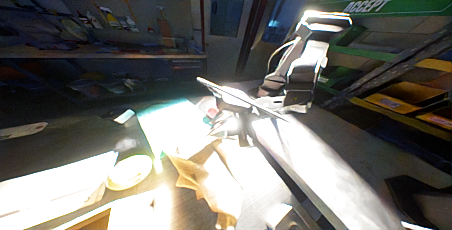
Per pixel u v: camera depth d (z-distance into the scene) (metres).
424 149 0.834
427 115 0.608
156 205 0.210
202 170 0.244
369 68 0.948
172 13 1.371
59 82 1.275
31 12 1.003
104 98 1.345
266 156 0.869
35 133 0.303
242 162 0.291
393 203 0.246
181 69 1.440
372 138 0.417
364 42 0.929
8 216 0.179
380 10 0.605
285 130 0.403
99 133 0.323
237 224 0.200
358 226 0.208
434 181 0.300
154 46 1.502
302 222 0.190
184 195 0.226
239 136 0.182
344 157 0.333
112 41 1.347
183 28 1.545
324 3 0.790
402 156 0.360
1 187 0.206
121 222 0.133
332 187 0.260
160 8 1.266
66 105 1.374
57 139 0.295
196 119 0.410
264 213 0.216
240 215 0.210
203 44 1.861
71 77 1.519
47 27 0.836
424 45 0.530
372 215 0.224
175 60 1.299
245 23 1.923
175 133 0.348
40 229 0.173
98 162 0.258
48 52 0.863
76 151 0.275
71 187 0.216
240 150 0.319
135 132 0.339
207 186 0.223
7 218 0.177
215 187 0.224
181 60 1.327
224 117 0.273
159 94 1.804
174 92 1.907
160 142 0.316
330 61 1.162
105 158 0.267
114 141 0.308
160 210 0.205
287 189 0.255
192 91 2.002
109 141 0.306
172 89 1.674
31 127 0.316
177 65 1.372
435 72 0.715
